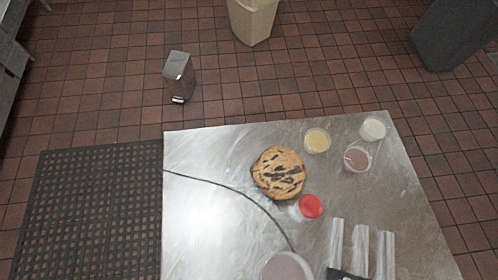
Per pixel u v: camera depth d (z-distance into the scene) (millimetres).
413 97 1922
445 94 1946
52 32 2103
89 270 1325
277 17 2282
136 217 1454
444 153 1718
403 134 1771
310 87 1932
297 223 621
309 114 1820
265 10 1804
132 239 1400
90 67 1949
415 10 2393
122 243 1389
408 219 635
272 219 618
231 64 2011
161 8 2284
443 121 1832
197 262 575
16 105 1772
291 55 2076
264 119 1789
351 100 1890
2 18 1809
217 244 594
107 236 1403
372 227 623
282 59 2053
